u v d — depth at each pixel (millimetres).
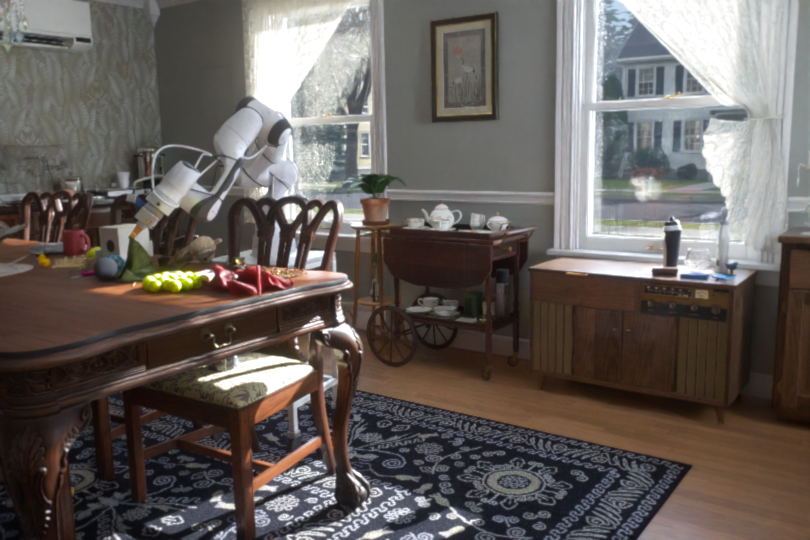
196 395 2242
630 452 2812
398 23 4276
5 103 4730
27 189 4888
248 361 2489
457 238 3676
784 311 2971
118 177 5241
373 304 4163
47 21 4685
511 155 3975
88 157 5221
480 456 2803
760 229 3185
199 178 5506
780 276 2964
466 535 2234
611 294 3248
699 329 3058
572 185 3787
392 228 3906
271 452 2879
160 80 5607
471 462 2751
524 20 3820
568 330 3405
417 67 4244
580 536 2215
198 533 2278
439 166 4253
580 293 3333
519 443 2930
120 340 1660
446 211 3966
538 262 3973
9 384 1537
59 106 5020
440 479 2615
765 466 2678
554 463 2728
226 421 2186
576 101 3722
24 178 4867
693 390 3109
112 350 1686
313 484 2596
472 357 4143
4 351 1496
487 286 3628
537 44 3798
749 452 2802
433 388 3622
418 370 3921
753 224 3195
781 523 2277
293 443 2837
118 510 2435
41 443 1516
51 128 4987
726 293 2969
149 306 1909
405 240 3828
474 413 3271
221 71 5201
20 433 1515
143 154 5333
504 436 2992
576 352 3387
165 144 5683
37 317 1806
